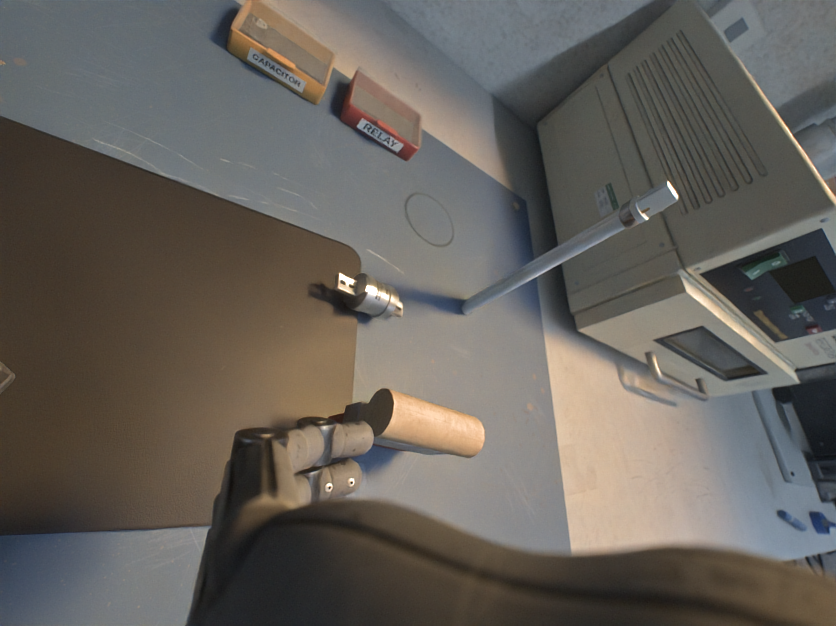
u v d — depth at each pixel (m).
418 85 0.478
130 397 0.180
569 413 0.412
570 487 0.367
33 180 0.188
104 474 0.165
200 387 0.200
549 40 0.540
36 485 0.151
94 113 0.223
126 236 0.205
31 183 0.187
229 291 0.229
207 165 0.256
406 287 0.329
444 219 0.401
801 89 0.578
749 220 0.330
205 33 0.297
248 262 0.243
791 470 0.856
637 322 0.424
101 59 0.237
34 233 0.181
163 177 0.230
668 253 0.383
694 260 0.359
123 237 0.204
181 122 0.256
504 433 0.336
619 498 0.411
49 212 0.187
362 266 0.307
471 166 0.479
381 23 0.481
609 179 0.474
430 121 0.463
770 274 0.365
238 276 0.236
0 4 0.212
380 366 0.282
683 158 0.401
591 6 0.499
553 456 0.365
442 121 0.481
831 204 0.286
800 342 0.505
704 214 0.365
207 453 0.191
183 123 0.256
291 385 0.231
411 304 0.325
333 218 0.307
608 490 0.404
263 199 0.273
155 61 0.261
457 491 0.282
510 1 0.499
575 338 0.482
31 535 0.148
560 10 0.505
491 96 0.612
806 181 0.303
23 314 0.167
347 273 0.289
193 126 0.260
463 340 0.348
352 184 0.335
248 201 0.265
